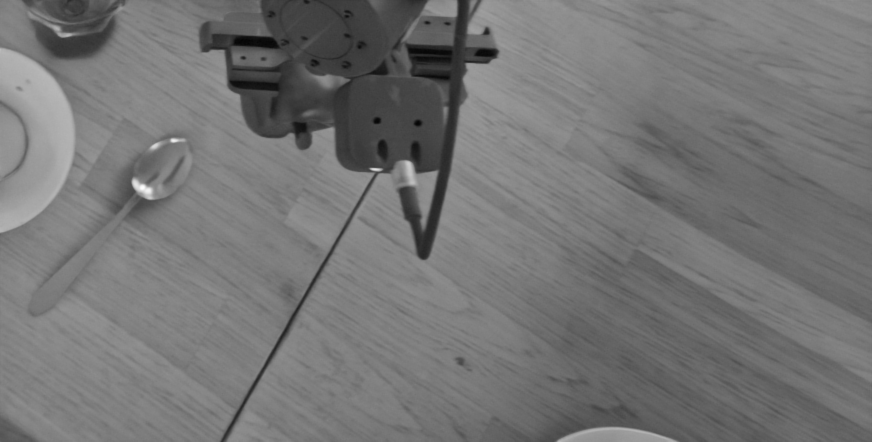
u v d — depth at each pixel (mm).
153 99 748
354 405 698
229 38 494
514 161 735
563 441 674
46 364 706
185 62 754
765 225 724
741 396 700
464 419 696
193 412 698
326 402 699
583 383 701
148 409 699
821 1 759
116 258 722
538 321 710
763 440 695
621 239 722
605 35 755
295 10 383
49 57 756
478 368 703
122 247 723
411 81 420
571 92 746
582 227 724
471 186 731
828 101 743
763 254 720
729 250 720
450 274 717
